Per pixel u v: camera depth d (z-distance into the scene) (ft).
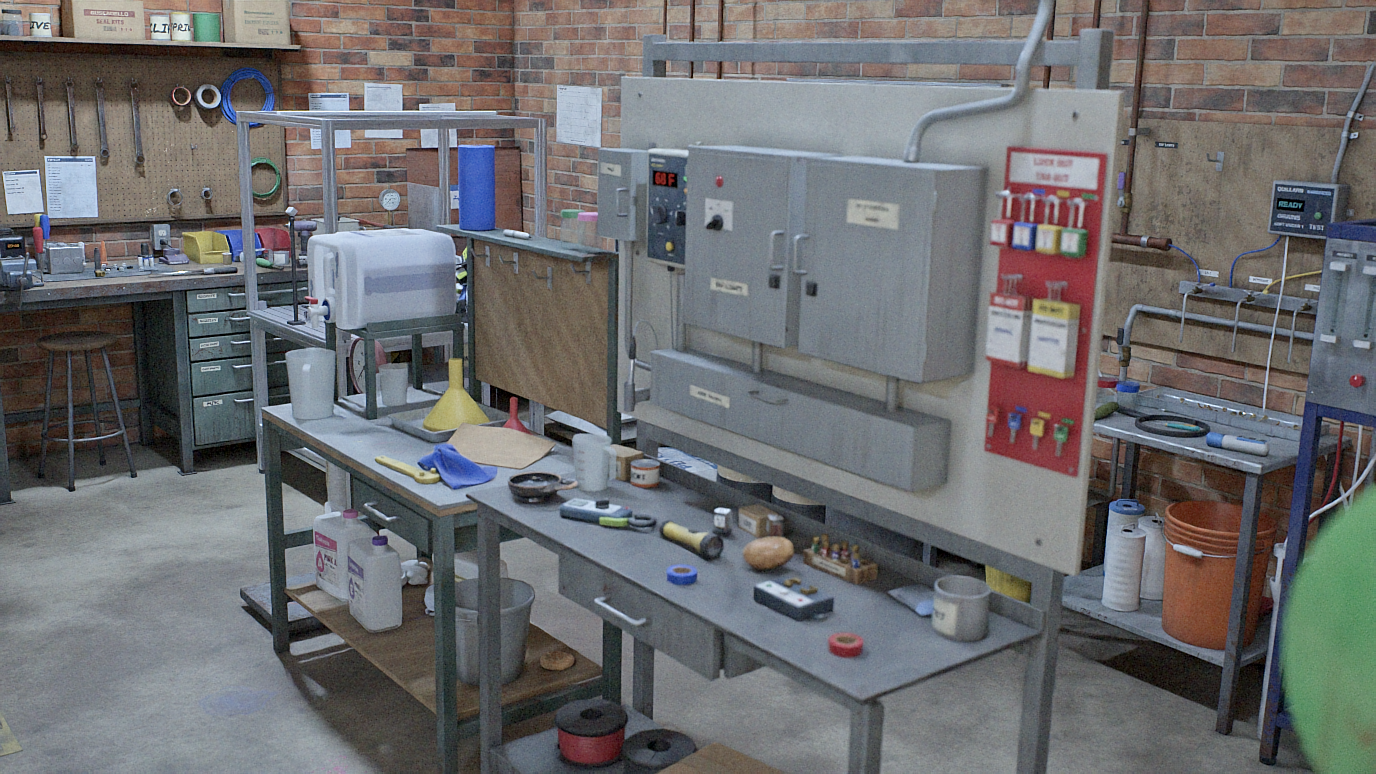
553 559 16.809
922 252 7.726
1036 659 8.123
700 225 9.303
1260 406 13.867
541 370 12.435
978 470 8.222
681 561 8.943
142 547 16.881
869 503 9.098
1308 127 13.057
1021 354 7.735
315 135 22.398
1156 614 13.664
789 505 17.823
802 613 7.996
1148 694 13.488
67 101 19.861
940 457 8.342
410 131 23.454
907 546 16.517
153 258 20.786
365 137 22.958
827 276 8.369
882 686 7.179
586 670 12.091
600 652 14.155
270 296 20.094
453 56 23.692
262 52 21.593
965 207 7.814
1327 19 12.852
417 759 11.880
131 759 11.763
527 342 12.573
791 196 8.586
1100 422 13.397
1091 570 14.852
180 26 20.204
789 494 17.806
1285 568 11.775
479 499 10.128
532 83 24.077
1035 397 7.791
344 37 22.392
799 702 13.135
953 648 7.680
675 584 8.539
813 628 7.911
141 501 18.638
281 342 20.338
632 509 9.981
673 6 20.652
